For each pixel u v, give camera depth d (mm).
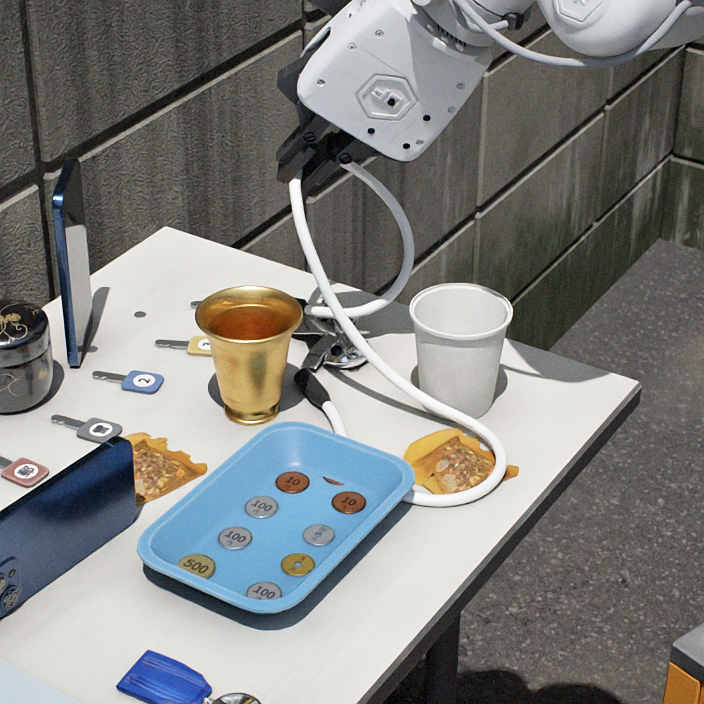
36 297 1464
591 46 988
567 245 2526
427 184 2056
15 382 1201
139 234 1568
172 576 1039
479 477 1154
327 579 1073
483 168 2184
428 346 1187
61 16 1381
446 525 1119
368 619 1041
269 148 1719
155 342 1300
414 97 1117
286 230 1798
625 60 998
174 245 1433
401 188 1999
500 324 1215
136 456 1166
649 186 2765
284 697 984
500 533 1112
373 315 1340
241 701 978
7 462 1170
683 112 2751
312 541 1097
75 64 1415
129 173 1526
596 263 2658
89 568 1080
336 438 1158
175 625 1036
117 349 1296
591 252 2623
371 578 1074
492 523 1121
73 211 1234
